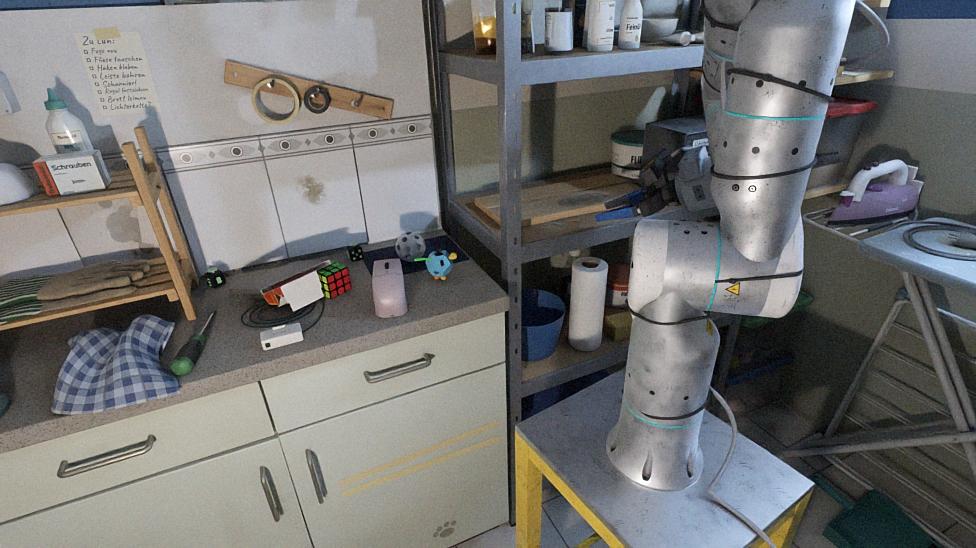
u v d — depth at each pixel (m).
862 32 1.447
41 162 0.847
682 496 0.782
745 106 0.554
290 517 1.094
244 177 1.131
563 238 1.143
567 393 1.594
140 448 0.883
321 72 1.113
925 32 1.315
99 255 1.085
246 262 1.213
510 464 1.413
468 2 1.239
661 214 1.241
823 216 1.393
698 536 0.723
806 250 1.754
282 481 1.044
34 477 0.828
